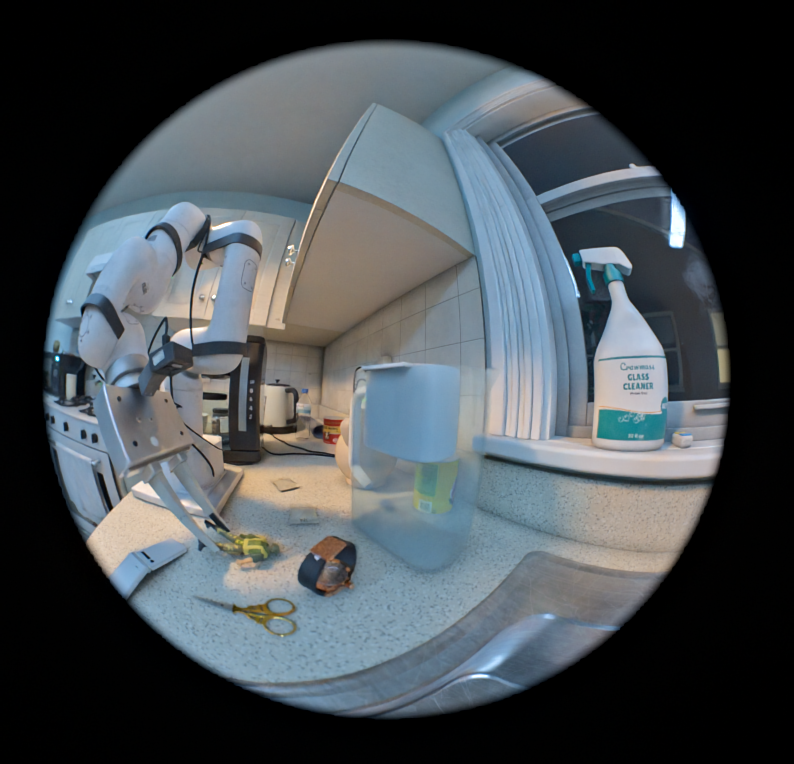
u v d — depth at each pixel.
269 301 0.888
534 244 0.282
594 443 0.158
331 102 0.333
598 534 0.110
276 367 1.190
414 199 0.273
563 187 0.184
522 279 0.266
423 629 0.078
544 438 0.238
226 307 0.218
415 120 0.505
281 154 0.688
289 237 0.955
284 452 0.554
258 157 0.644
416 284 0.513
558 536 0.162
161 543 0.075
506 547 0.178
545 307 0.251
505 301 0.295
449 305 0.419
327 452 0.613
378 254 0.390
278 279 0.925
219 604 0.054
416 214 0.271
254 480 0.338
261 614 0.068
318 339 1.162
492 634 0.054
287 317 0.781
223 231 0.199
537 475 0.221
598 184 0.107
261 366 0.449
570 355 0.252
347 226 0.300
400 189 0.257
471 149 0.299
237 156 0.552
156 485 0.095
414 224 0.292
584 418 0.223
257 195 1.014
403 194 0.259
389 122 0.264
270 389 0.790
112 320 0.067
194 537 0.124
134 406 0.100
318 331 0.996
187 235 0.154
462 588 0.125
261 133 0.437
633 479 0.102
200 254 0.208
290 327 0.922
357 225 0.299
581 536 0.132
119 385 0.087
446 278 0.428
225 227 0.199
